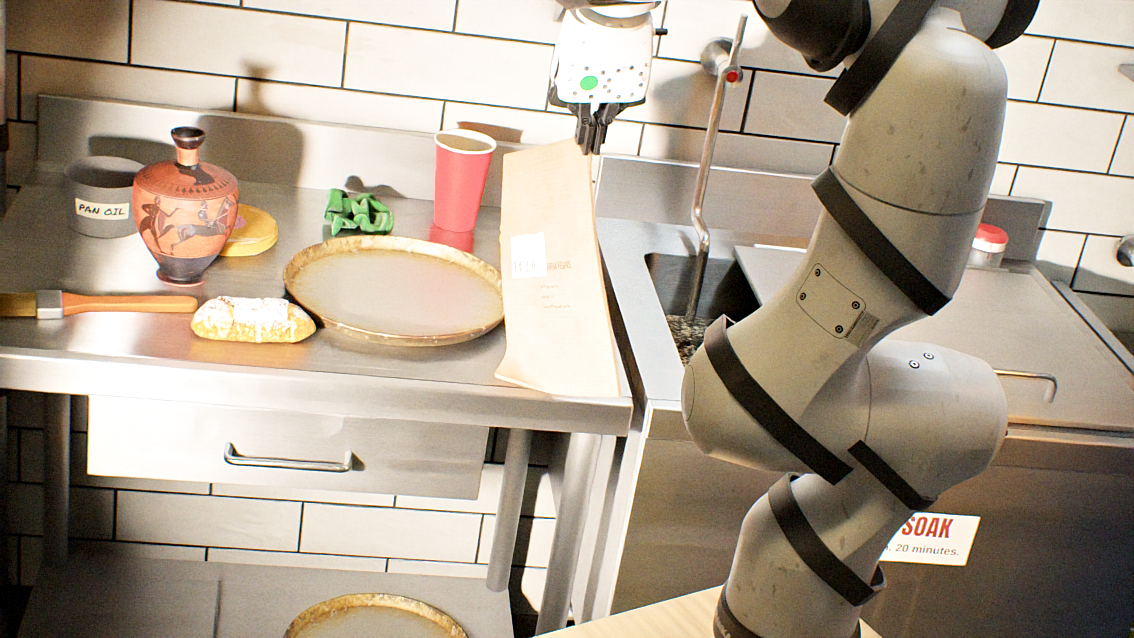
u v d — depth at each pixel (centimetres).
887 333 109.2
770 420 111.7
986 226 238.4
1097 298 252.3
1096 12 230.0
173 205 183.0
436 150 216.8
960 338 210.8
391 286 200.0
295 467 176.6
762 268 222.4
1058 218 244.8
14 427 241.6
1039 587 200.9
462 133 221.4
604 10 153.8
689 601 148.8
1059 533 197.3
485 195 230.2
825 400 111.4
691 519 190.1
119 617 231.1
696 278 224.9
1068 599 202.4
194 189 184.1
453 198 217.6
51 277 188.2
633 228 231.8
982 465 116.7
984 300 224.4
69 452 237.9
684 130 231.2
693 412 114.4
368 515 255.7
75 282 188.0
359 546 258.3
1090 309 253.1
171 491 249.5
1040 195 242.7
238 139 222.2
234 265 199.2
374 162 226.0
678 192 233.4
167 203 183.0
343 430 179.5
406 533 258.1
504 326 195.2
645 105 228.8
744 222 236.9
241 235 202.6
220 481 180.8
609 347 170.2
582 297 173.1
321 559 258.6
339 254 206.5
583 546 215.9
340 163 225.5
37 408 240.2
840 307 108.9
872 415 112.9
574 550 194.0
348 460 178.9
